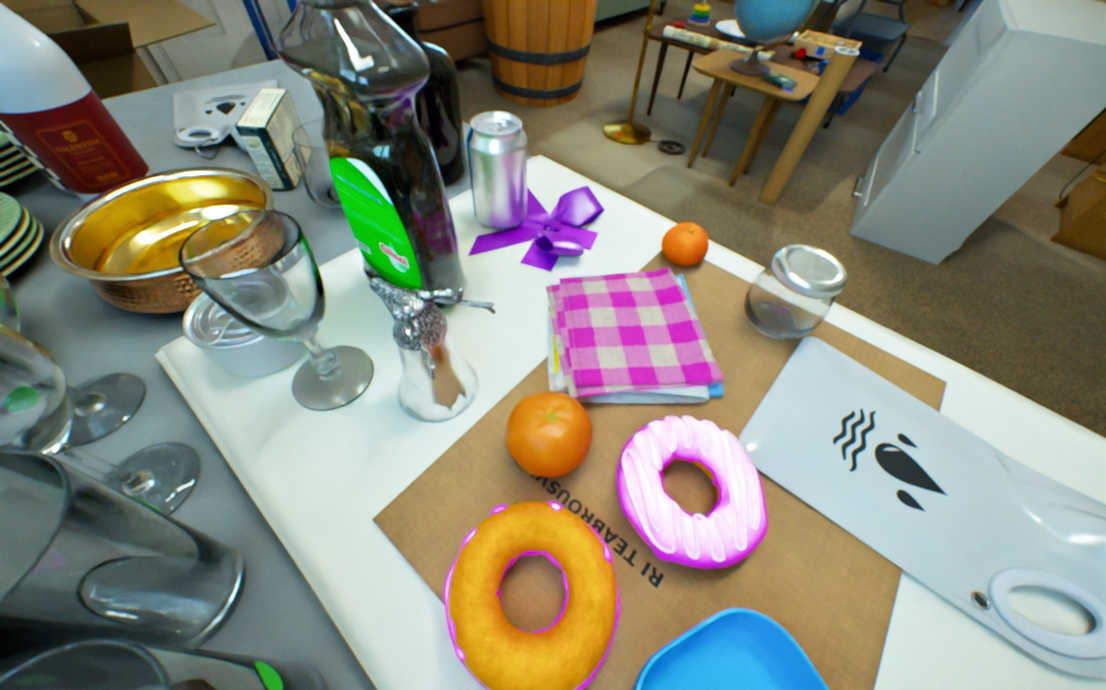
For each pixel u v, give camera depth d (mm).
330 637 254
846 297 1541
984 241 1812
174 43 2198
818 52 1933
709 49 2001
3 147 509
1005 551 282
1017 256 1754
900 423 340
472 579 228
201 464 317
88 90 416
